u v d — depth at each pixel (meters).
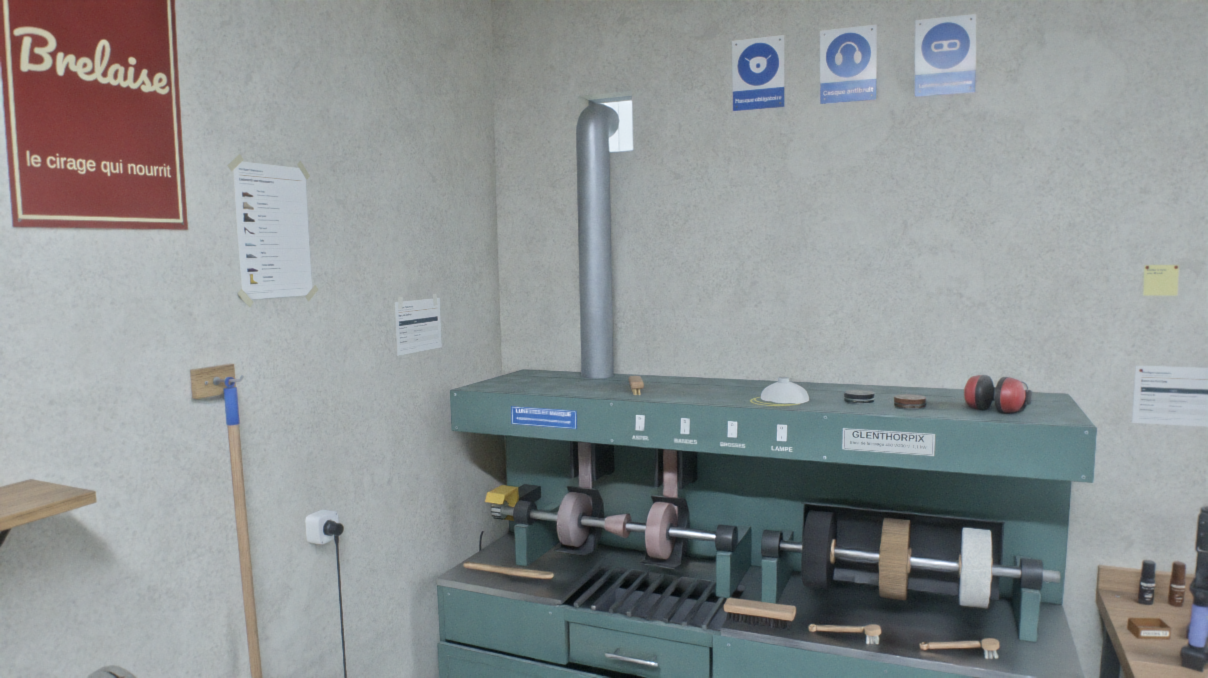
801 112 2.212
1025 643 1.756
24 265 1.271
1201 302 1.879
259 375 1.742
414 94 2.214
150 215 1.478
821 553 1.876
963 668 1.669
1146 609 1.893
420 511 2.301
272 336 1.773
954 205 2.082
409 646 2.267
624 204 2.456
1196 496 1.928
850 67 2.142
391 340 2.160
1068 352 2.012
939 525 1.930
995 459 1.694
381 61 2.080
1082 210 1.962
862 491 2.106
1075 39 1.922
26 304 1.276
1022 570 1.757
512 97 2.568
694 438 1.967
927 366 2.156
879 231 2.166
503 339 2.686
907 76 2.090
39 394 1.300
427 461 2.327
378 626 2.138
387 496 2.162
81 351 1.367
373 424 2.101
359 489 2.056
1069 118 1.949
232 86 1.645
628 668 2.007
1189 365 1.904
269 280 1.755
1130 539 2.000
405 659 2.251
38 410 1.299
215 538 1.642
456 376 2.453
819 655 1.794
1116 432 1.987
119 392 1.436
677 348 2.441
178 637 1.561
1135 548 1.997
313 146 1.868
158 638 1.519
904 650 1.747
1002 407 1.744
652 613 1.979
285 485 1.820
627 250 2.470
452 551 2.458
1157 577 1.963
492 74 2.586
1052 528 1.928
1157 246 1.904
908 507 2.063
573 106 2.486
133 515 1.467
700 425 1.957
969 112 2.040
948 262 2.104
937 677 1.693
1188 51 1.828
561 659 2.076
